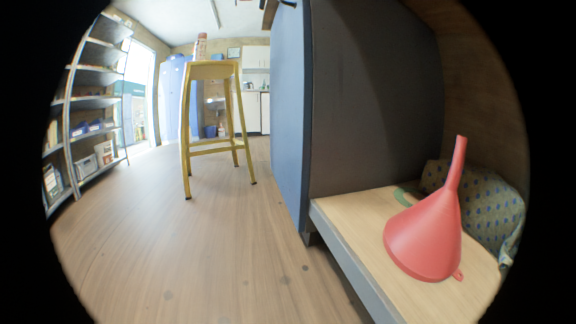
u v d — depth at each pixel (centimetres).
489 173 11.4
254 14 161.8
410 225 14.7
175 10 87.8
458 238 8.9
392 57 23.5
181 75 205.1
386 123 29.1
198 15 126.4
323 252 37.1
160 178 83.1
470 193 15.7
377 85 25.4
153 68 168.6
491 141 14.9
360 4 17.0
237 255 35.6
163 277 23.2
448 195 11.4
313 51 20.9
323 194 31.3
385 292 10.4
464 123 27.1
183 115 52.4
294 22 22.0
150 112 199.7
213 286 25.3
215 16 142.3
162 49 172.8
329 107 25.1
